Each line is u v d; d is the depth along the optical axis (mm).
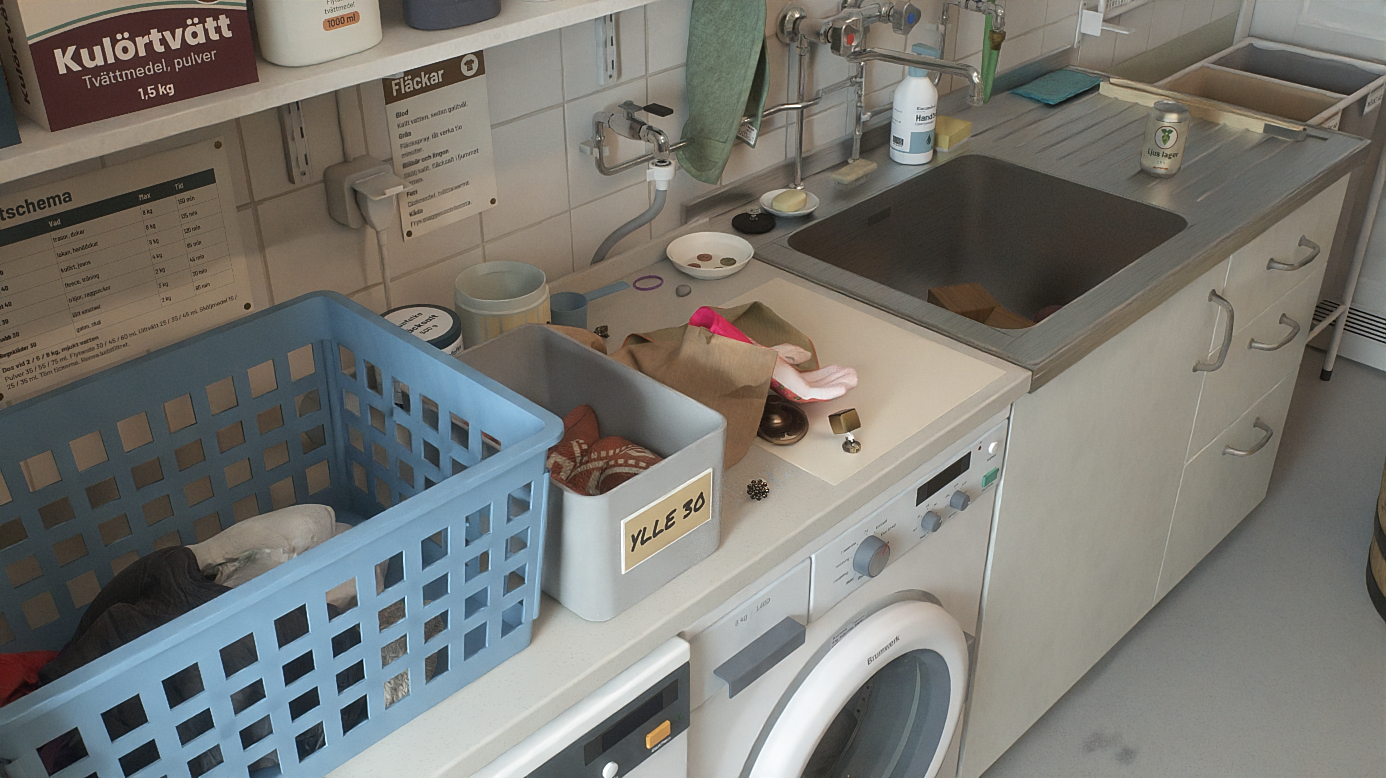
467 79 1651
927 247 2308
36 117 1112
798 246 2043
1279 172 2225
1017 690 2109
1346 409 3286
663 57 1888
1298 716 2403
